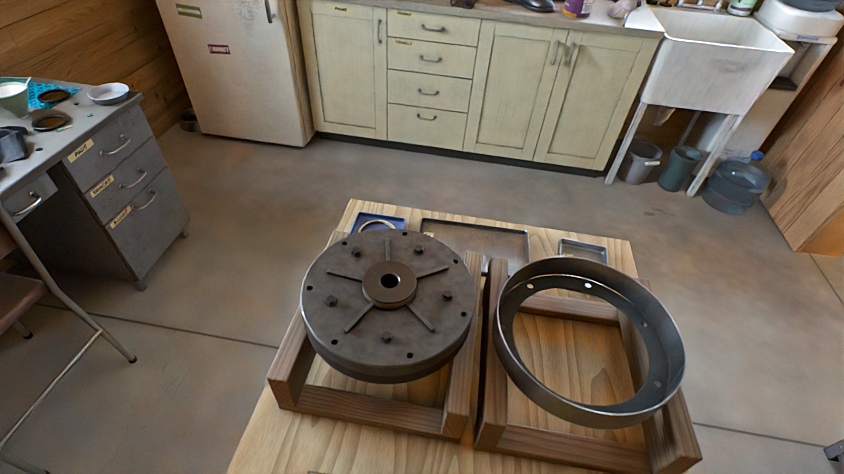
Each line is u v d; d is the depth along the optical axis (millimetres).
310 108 2657
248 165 2563
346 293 628
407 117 2521
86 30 2107
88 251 1695
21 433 1437
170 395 1557
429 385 692
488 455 621
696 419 1606
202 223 2193
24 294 1299
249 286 1926
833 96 2179
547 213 2407
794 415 1640
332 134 2773
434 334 587
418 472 600
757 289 2090
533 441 620
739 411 1639
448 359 602
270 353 1698
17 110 1410
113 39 2266
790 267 2212
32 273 1908
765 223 2455
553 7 2055
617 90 2223
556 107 2331
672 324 635
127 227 1679
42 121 1427
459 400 574
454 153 2722
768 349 1846
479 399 634
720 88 2113
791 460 1519
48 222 1603
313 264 664
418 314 603
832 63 2217
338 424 640
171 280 1925
